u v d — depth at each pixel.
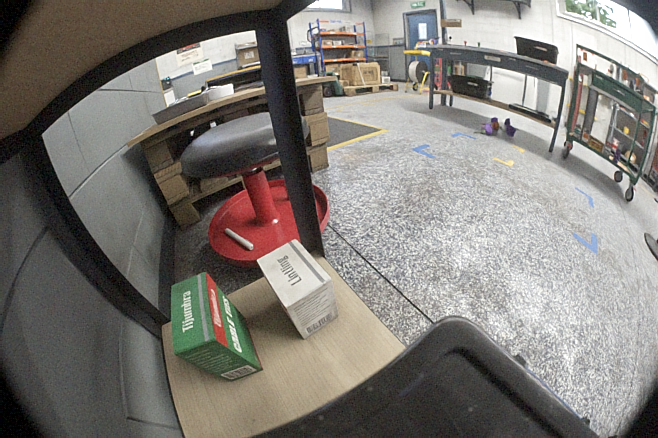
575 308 0.300
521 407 0.066
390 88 3.505
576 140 0.886
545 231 0.556
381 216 0.742
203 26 0.179
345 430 0.088
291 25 3.891
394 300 0.487
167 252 0.618
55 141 0.138
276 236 0.576
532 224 0.598
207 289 0.254
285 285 0.290
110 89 0.375
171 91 2.912
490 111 2.236
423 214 0.726
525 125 1.784
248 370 0.272
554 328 0.295
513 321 0.362
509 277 0.462
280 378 0.283
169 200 0.690
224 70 3.730
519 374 0.085
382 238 0.659
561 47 1.419
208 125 1.176
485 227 0.632
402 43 4.506
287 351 0.324
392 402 0.103
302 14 3.832
